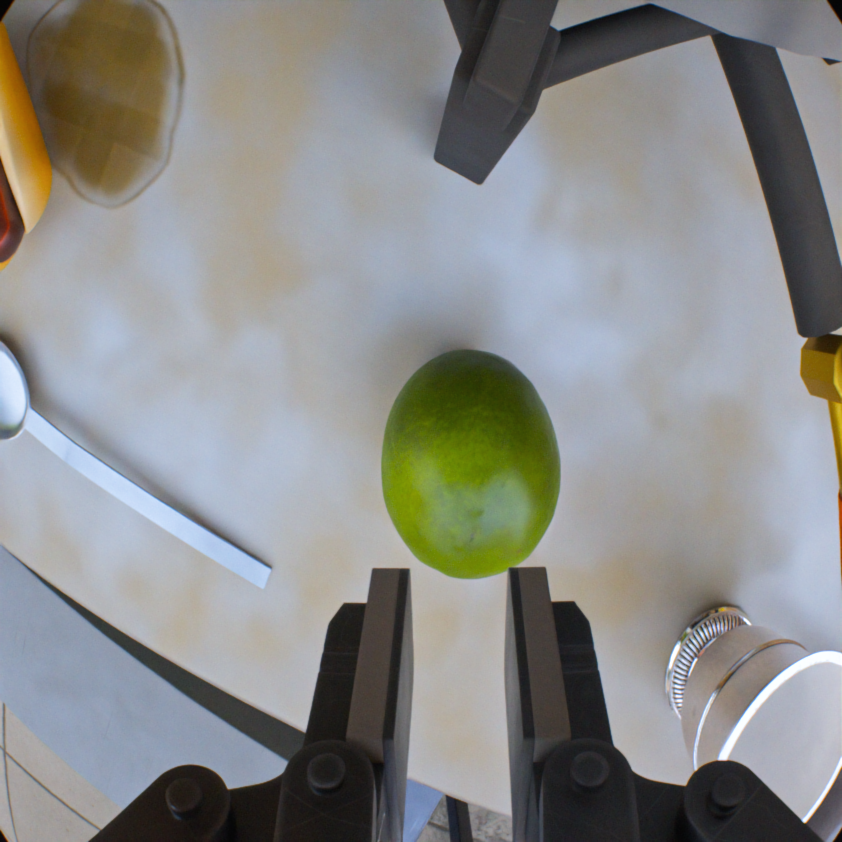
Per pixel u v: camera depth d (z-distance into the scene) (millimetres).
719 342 301
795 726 275
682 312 299
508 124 189
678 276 297
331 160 285
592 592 314
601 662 319
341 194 287
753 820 68
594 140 288
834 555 319
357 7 277
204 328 292
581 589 314
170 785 77
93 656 870
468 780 324
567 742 84
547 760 82
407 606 114
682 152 290
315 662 313
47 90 273
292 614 310
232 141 282
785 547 316
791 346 303
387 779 90
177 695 880
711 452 308
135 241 286
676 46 283
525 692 93
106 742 888
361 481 303
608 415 304
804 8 115
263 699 315
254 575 304
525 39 158
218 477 301
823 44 135
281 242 289
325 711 97
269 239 289
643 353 301
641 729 325
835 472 313
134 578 305
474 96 170
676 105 287
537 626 105
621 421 304
